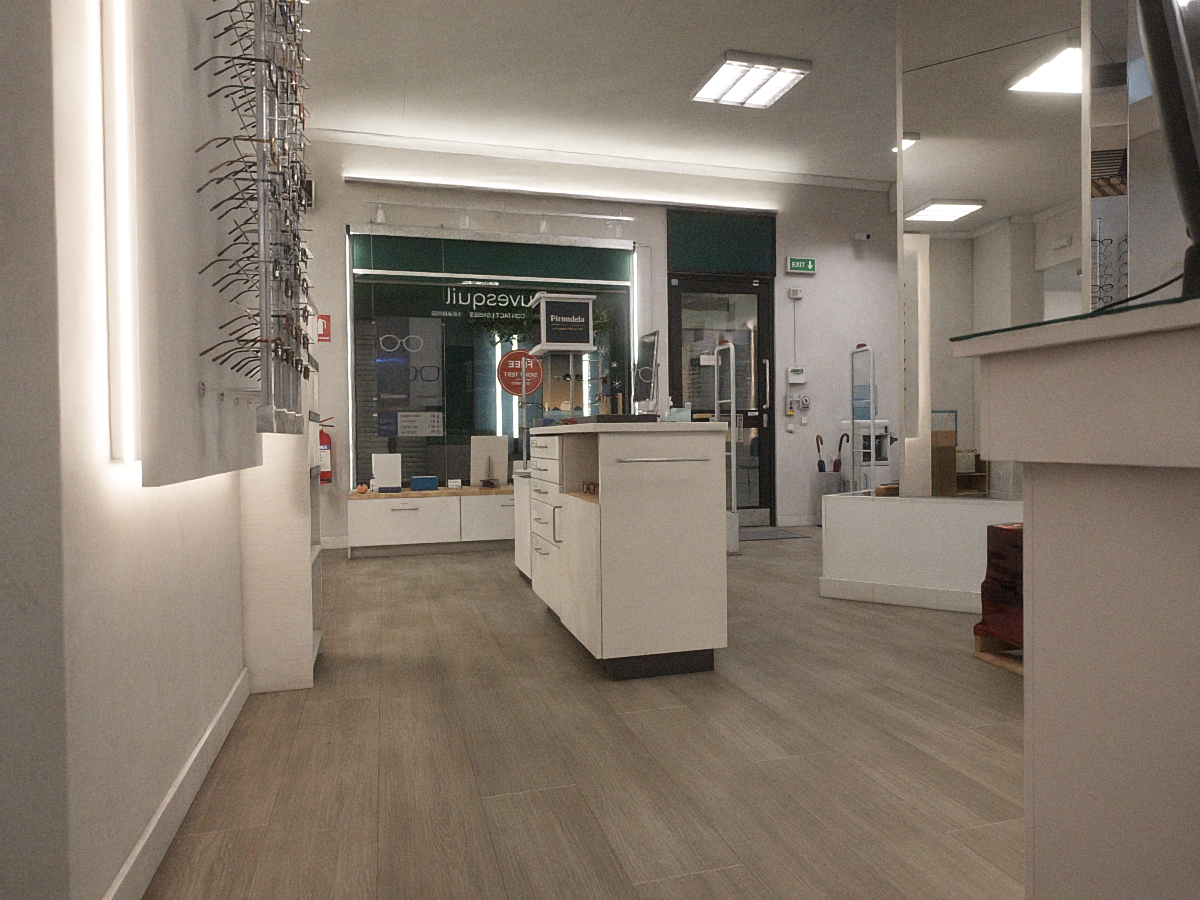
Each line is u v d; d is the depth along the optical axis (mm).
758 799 1779
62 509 1136
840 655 2927
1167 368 885
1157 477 939
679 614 2686
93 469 1258
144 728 1499
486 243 6277
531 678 2694
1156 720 945
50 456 1129
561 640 3193
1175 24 892
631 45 4666
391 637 3274
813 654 2945
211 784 1892
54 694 1134
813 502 7140
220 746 2103
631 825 1668
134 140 1300
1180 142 891
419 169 6120
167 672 1662
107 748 1300
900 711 2331
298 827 1677
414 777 1917
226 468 1868
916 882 1443
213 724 2038
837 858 1528
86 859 1203
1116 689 997
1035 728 1122
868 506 3857
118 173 1338
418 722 2289
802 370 7062
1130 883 982
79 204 1218
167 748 1653
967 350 1152
